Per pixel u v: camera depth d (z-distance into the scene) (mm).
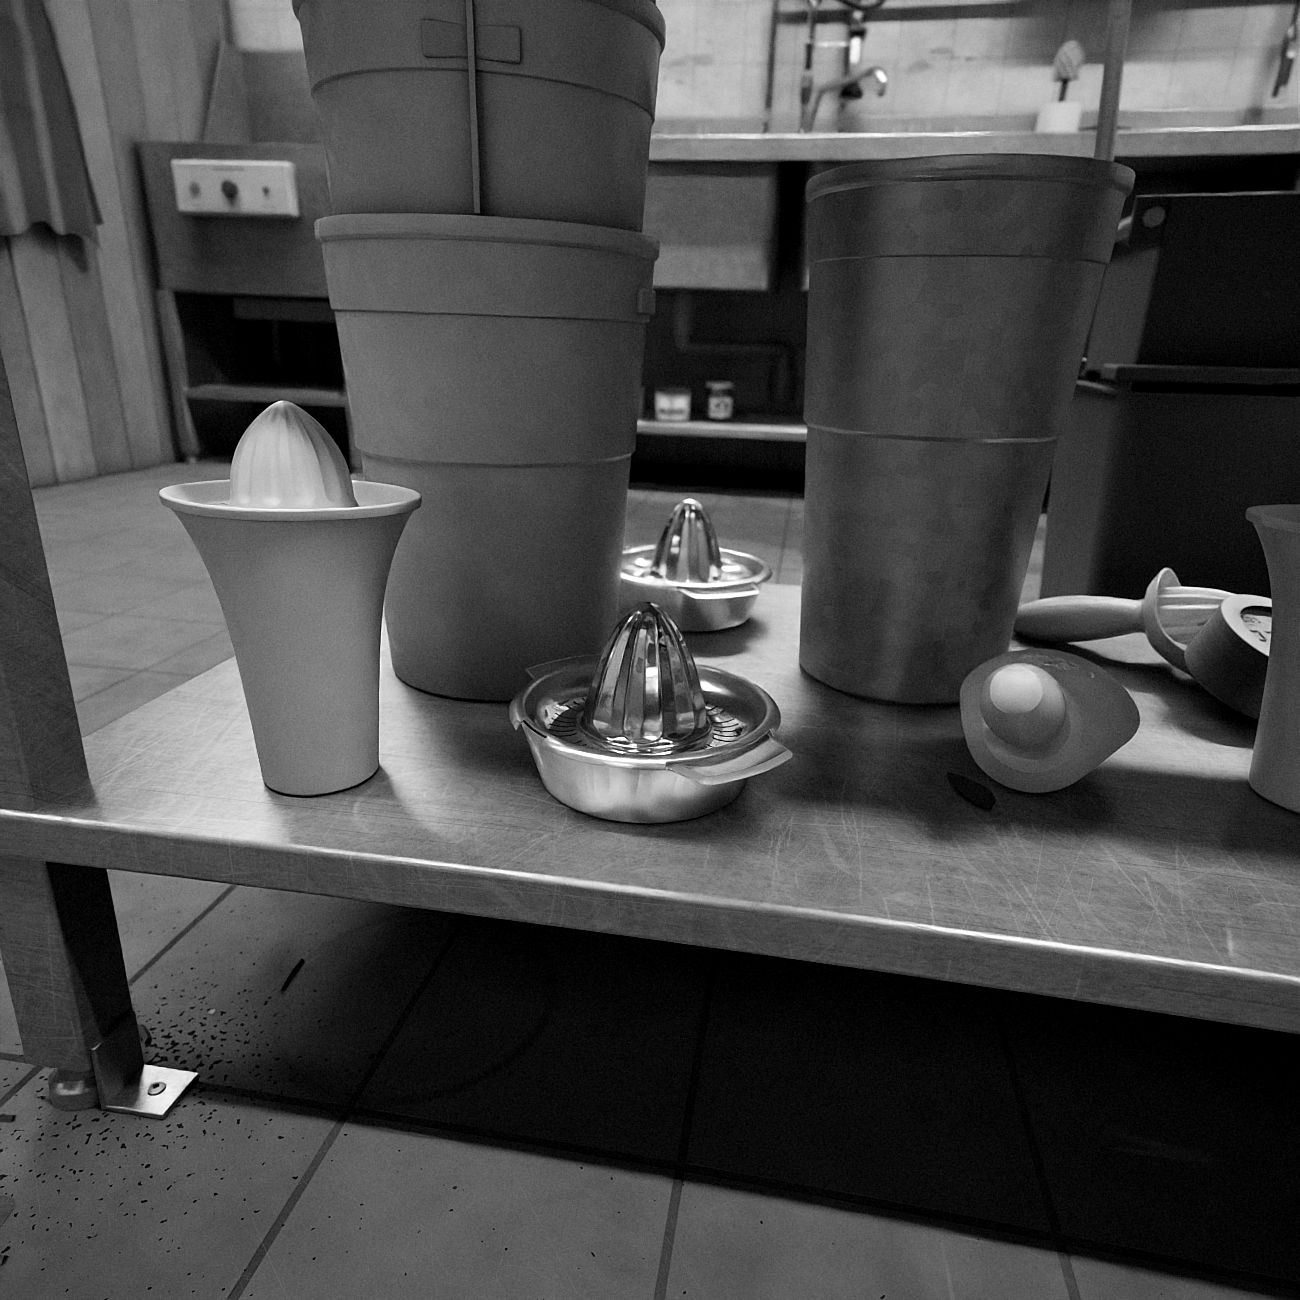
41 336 2341
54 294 2371
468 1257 460
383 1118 537
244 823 463
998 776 522
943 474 573
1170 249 909
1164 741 594
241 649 463
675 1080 569
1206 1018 389
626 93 521
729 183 2331
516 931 703
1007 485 582
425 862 435
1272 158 2360
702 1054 590
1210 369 878
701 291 2609
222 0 2923
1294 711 496
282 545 431
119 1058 544
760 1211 488
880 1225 483
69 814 468
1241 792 530
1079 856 458
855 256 555
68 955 503
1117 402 928
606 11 493
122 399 2622
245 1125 531
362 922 708
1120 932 401
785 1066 583
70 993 508
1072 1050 606
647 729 484
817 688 663
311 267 2587
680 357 3056
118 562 1700
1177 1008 389
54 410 2396
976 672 562
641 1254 464
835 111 2752
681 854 447
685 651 498
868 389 573
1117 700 522
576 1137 528
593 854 445
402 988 640
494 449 548
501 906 434
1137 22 2566
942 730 599
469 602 589
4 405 434
